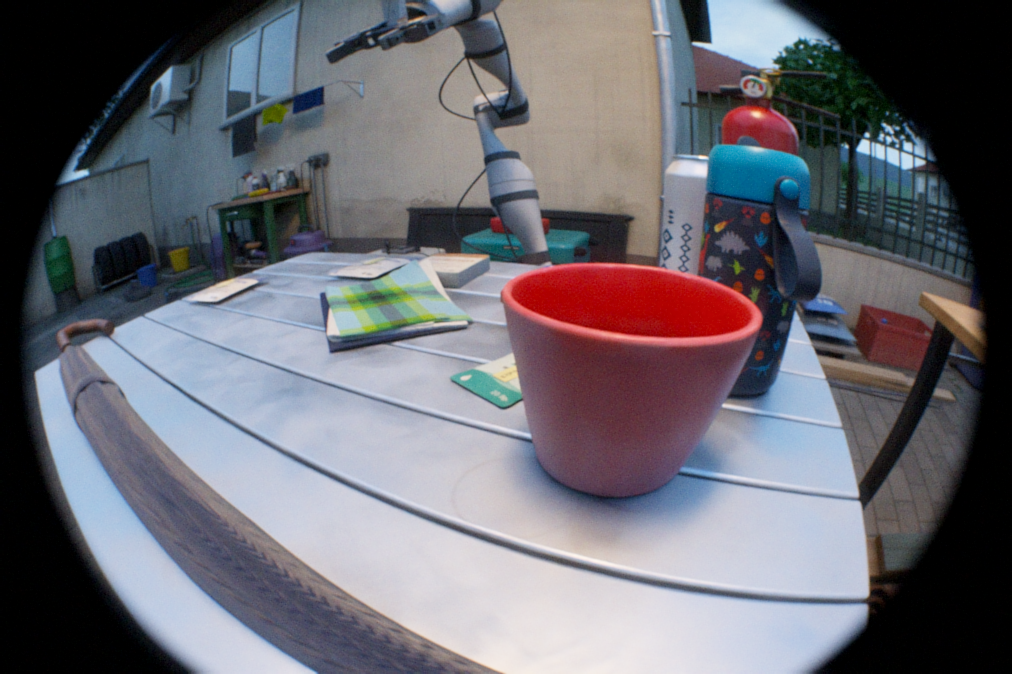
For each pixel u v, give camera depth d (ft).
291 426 0.792
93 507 0.470
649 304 0.721
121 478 0.432
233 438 0.741
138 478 0.421
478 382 0.937
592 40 5.389
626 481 0.571
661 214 6.312
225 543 0.366
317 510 0.582
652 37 4.938
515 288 0.619
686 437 0.522
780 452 0.664
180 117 10.256
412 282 1.586
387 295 1.454
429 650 0.294
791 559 0.434
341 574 0.469
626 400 0.471
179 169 12.141
